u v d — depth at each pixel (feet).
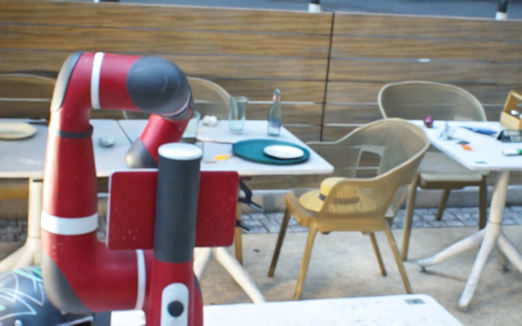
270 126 14.572
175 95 6.152
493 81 19.608
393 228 18.611
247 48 17.820
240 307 8.884
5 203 17.202
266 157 13.491
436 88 18.338
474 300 15.716
